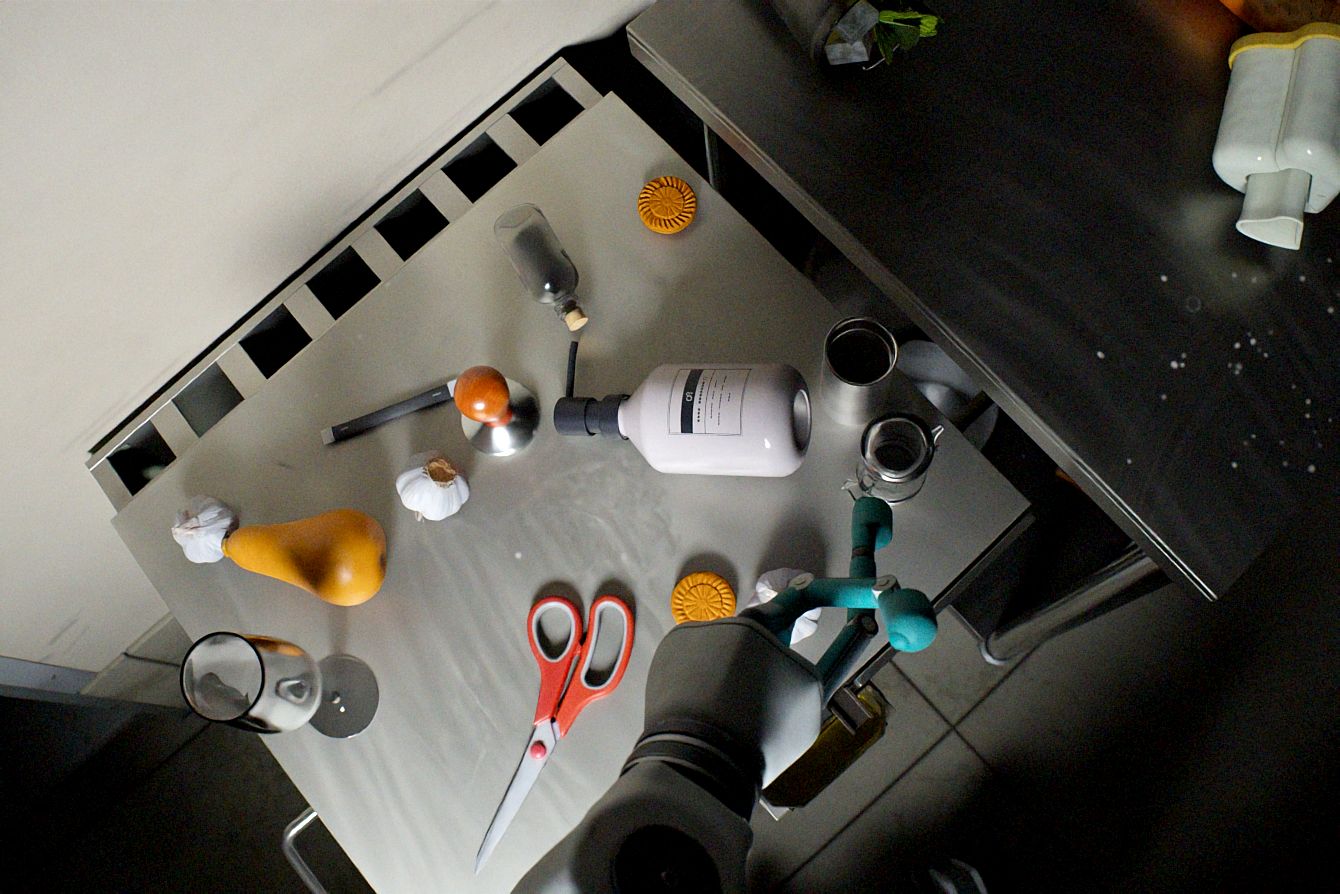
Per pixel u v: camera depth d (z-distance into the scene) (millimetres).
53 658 1269
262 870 1674
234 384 1029
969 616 1481
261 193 951
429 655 914
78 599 1214
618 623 900
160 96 800
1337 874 1443
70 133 767
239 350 1038
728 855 492
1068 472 809
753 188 1641
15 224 789
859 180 864
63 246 837
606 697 884
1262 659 1553
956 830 1553
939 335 839
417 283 1012
